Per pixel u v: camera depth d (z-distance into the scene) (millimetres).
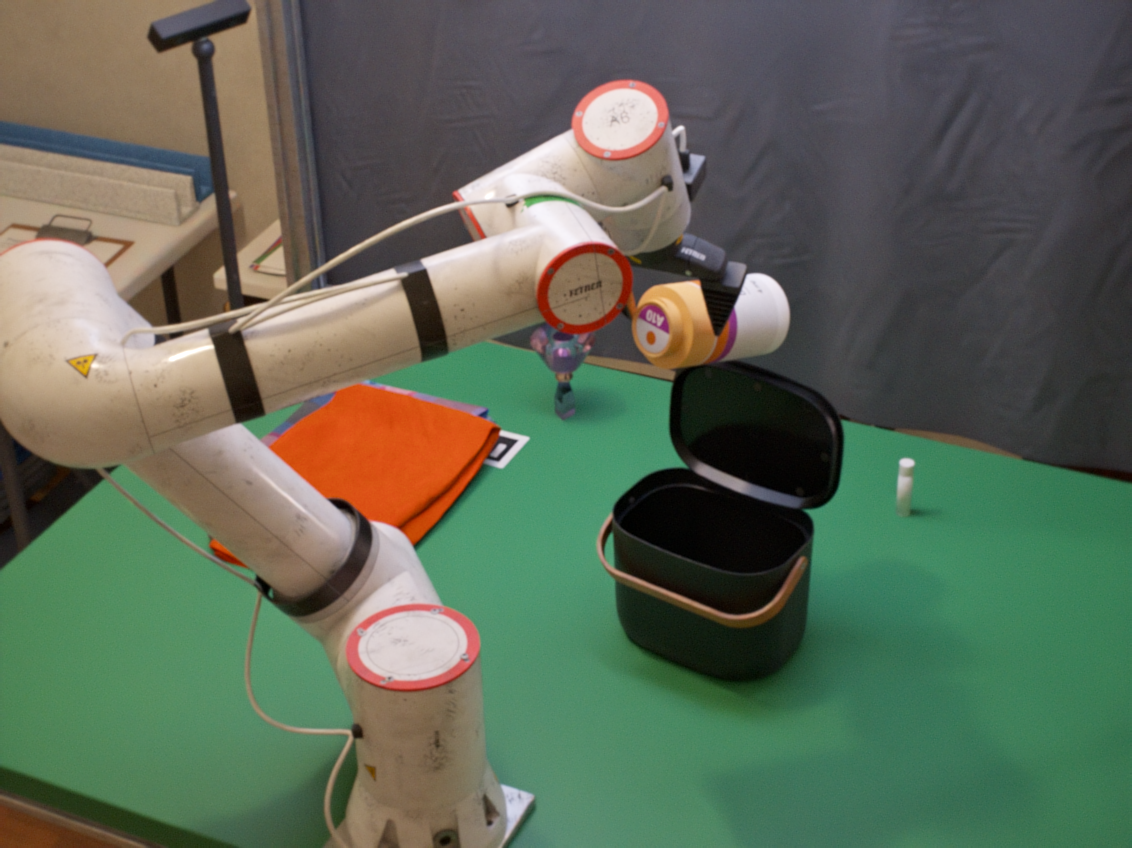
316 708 2016
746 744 1953
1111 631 2080
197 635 2120
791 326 2410
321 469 2321
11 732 1999
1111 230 2168
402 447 2357
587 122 1651
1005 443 2358
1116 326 2228
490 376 2539
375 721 1725
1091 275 2202
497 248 1558
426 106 2481
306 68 2528
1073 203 2166
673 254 1778
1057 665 2037
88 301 1569
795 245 2351
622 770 1927
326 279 2676
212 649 2099
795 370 2443
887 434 2401
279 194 2586
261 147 3337
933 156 2217
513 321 1563
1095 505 2267
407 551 1887
